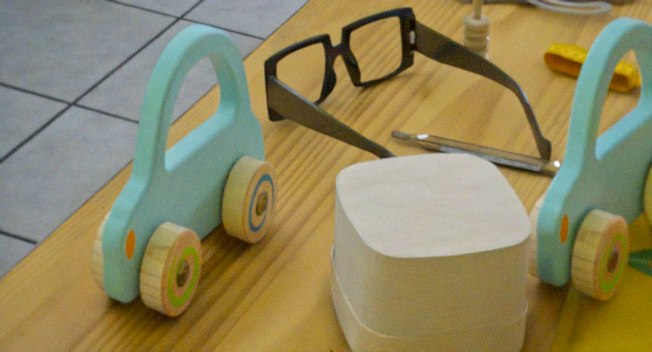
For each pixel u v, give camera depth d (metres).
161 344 0.862
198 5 3.323
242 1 3.348
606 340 0.873
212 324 0.879
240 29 3.232
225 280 0.916
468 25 1.153
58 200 2.650
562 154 1.055
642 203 0.952
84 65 3.071
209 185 0.917
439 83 1.136
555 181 0.885
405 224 0.848
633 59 1.180
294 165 1.030
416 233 0.841
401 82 1.135
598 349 0.866
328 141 1.058
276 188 0.954
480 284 0.837
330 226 0.969
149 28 3.221
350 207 0.861
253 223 0.937
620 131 0.924
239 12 3.301
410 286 0.828
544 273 0.887
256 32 3.223
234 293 0.905
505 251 0.835
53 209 2.625
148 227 0.867
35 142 2.811
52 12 3.268
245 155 0.948
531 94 1.126
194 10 3.301
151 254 0.863
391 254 0.823
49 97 2.955
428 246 0.831
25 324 0.873
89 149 2.797
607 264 0.891
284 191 1.002
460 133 1.074
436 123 1.085
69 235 0.950
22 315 0.880
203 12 3.295
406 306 0.832
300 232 0.962
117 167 2.748
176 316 0.884
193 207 0.906
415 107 1.103
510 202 0.872
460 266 0.829
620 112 1.108
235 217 0.928
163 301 0.863
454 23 1.222
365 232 0.840
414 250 0.827
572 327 0.884
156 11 3.290
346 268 0.863
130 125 2.876
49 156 2.772
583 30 1.220
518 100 1.118
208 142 0.907
